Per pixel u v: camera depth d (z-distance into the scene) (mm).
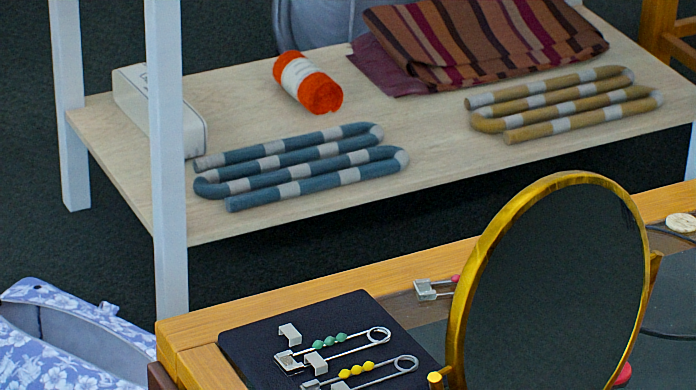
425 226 3207
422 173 2947
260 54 3792
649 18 3543
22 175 3327
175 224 2726
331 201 2862
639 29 3584
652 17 3533
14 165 3358
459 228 3205
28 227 3170
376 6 3285
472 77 3215
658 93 3166
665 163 3430
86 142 3021
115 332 2550
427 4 3331
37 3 3985
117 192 3282
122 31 3872
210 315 1331
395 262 1400
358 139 2992
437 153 3007
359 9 3553
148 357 2506
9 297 2634
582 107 3130
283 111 3123
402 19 3277
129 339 2534
